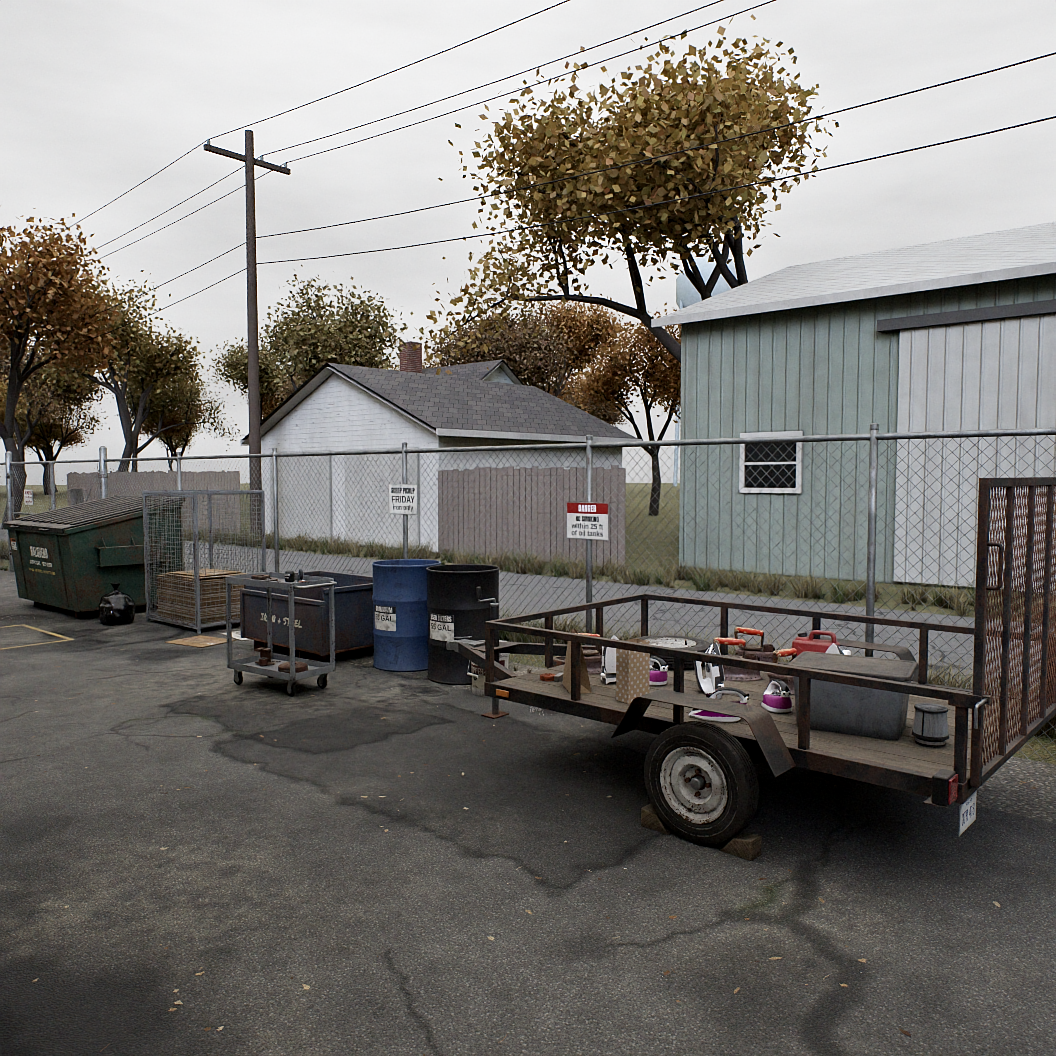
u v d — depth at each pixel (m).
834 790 4.470
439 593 6.752
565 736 5.405
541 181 20.472
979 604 3.198
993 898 3.326
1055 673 4.295
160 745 5.240
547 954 2.943
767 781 4.603
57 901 3.317
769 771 4.759
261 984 2.772
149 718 5.826
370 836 3.910
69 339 26.347
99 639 8.660
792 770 4.774
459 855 3.712
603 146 19.538
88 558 9.796
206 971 2.846
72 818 4.123
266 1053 2.441
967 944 3.001
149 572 9.646
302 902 3.306
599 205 19.998
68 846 3.810
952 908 3.250
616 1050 2.451
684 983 2.773
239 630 9.151
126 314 35.836
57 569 9.974
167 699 6.322
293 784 4.572
